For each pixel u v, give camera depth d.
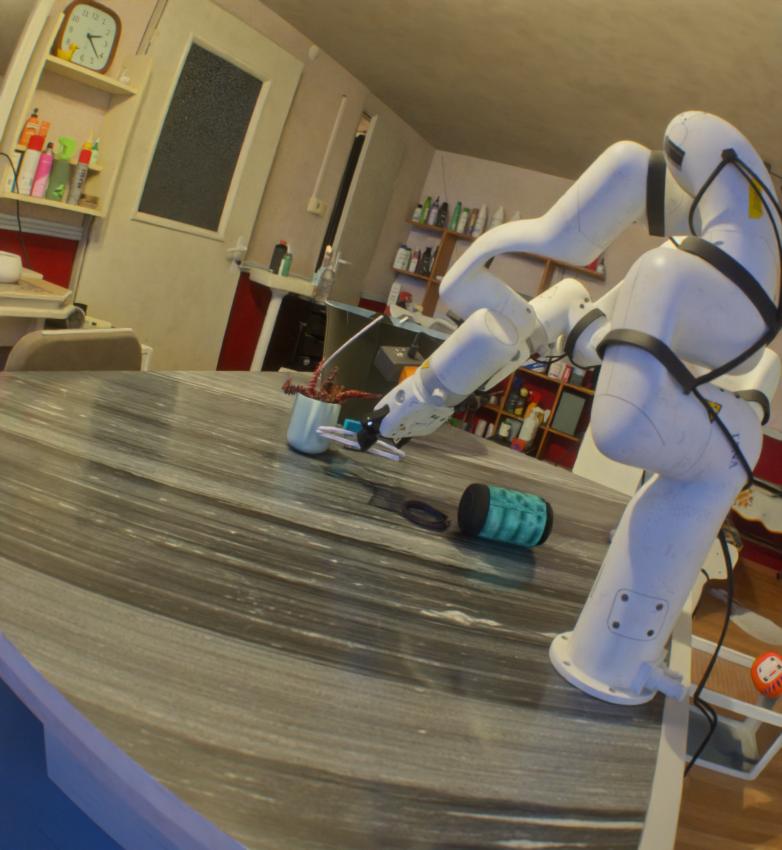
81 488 0.647
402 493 0.992
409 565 0.735
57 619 0.420
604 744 0.474
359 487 0.958
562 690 0.549
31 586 0.445
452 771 0.403
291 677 0.460
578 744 0.468
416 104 3.571
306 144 3.198
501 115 3.306
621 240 4.158
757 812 1.350
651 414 0.485
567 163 3.854
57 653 0.384
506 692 0.524
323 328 3.368
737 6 1.350
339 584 0.637
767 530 3.897
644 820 0.380
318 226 3.607
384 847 0.316
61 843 0.624
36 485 0.612
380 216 4.176
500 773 0.412
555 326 0.969
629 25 1.778
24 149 1.683
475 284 0.796
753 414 0.523
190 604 0.512
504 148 3.997
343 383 1.282
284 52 2.621
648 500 0.557
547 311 0.964
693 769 1.560
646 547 0.539
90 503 0.622
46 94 1.736
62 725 0.369
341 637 0.540
